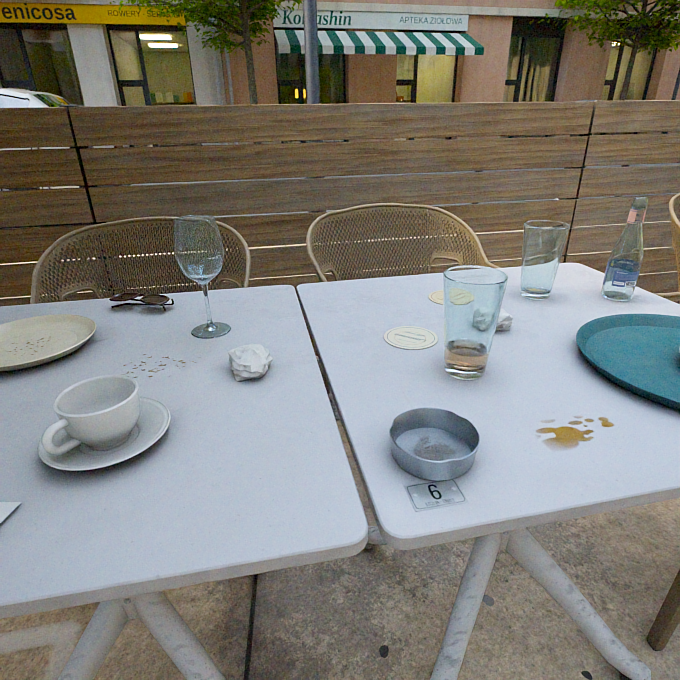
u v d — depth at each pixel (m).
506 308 0.921
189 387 0.663
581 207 2.022
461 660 0.896
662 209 2.110
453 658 0.895
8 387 0.671
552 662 1.006
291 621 1.098
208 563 0.397
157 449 0.538
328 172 1.742
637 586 1.166
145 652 1.038
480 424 0.572
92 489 0.480
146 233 1.463
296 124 1.649
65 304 0.980
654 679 0.972
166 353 0.763
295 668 1.003
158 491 0.476
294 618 1.105
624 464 0.502
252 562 0.399
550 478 0.484
